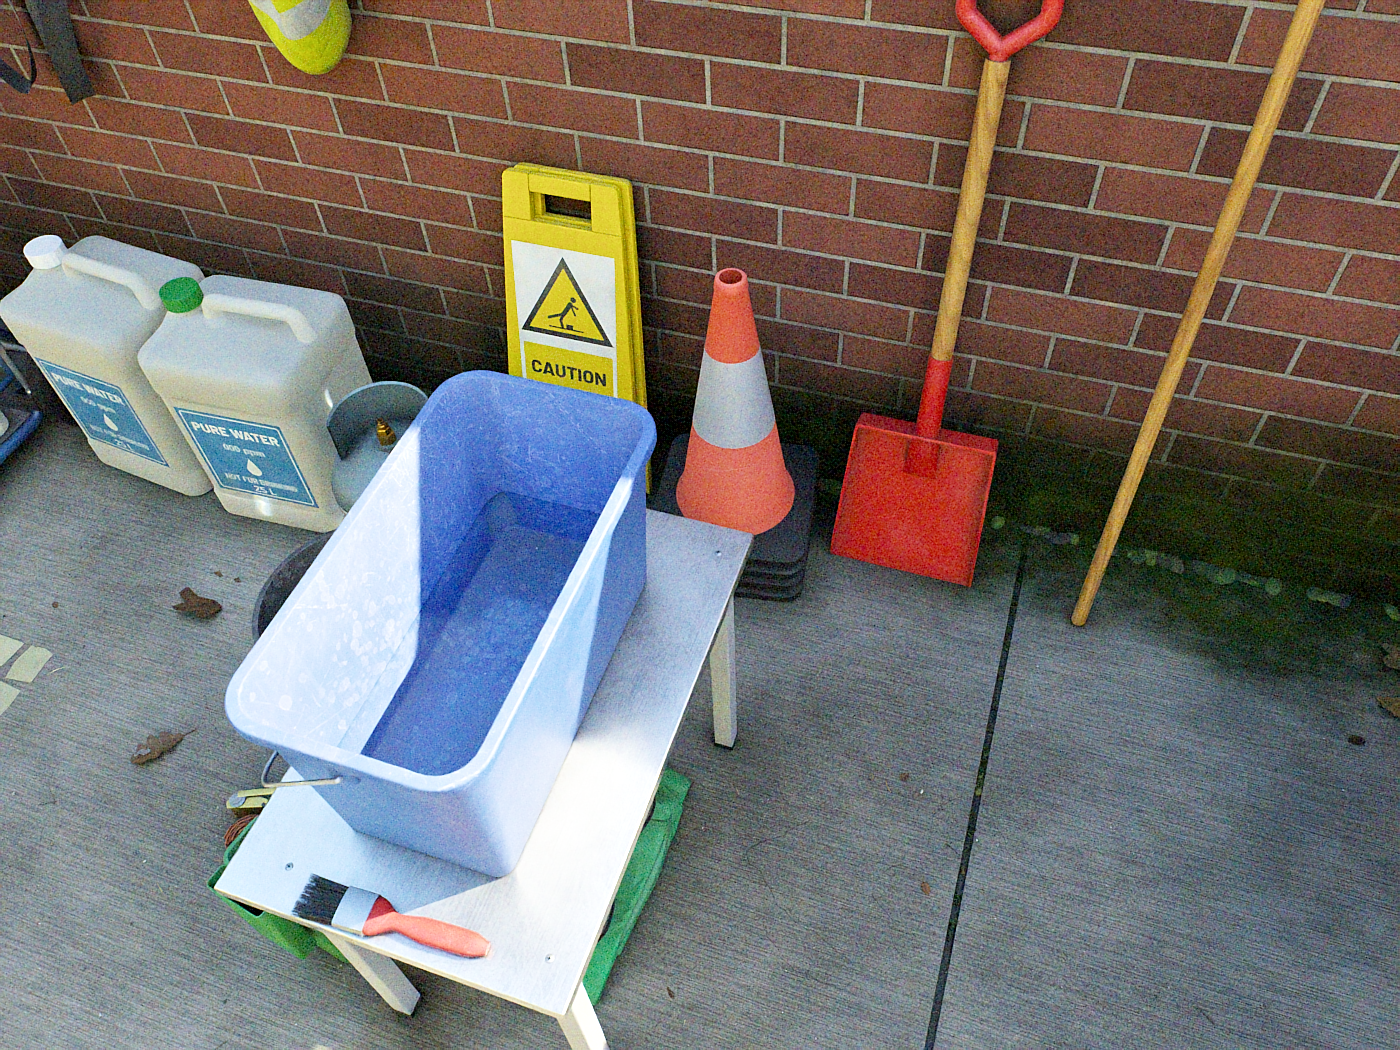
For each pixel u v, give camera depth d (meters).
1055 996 1.480
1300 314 1.512
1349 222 1.393
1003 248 1.589
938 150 1.506
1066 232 1.536
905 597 1.915
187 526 2.091
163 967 1.554
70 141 2.088
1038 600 1.900
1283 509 1.785
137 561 2.040
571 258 1.801
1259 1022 1.448
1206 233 1.468
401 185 1.889
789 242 1.707
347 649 1.092
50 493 2.162
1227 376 1.627
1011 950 1.521
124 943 1.578
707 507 1.838
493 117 1.714
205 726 1.805
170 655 1.900
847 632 1.873
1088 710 1.758
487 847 1.028
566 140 1.701
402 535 1.149
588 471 1.244
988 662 1.823
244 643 1.910
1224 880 1.572
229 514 2.106
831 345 1.840
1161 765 1.691
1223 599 1.885
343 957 1.524
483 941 1.053
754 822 1.658
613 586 1.178
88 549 2.064
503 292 2.007
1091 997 1.477
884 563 1.956
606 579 1.139
